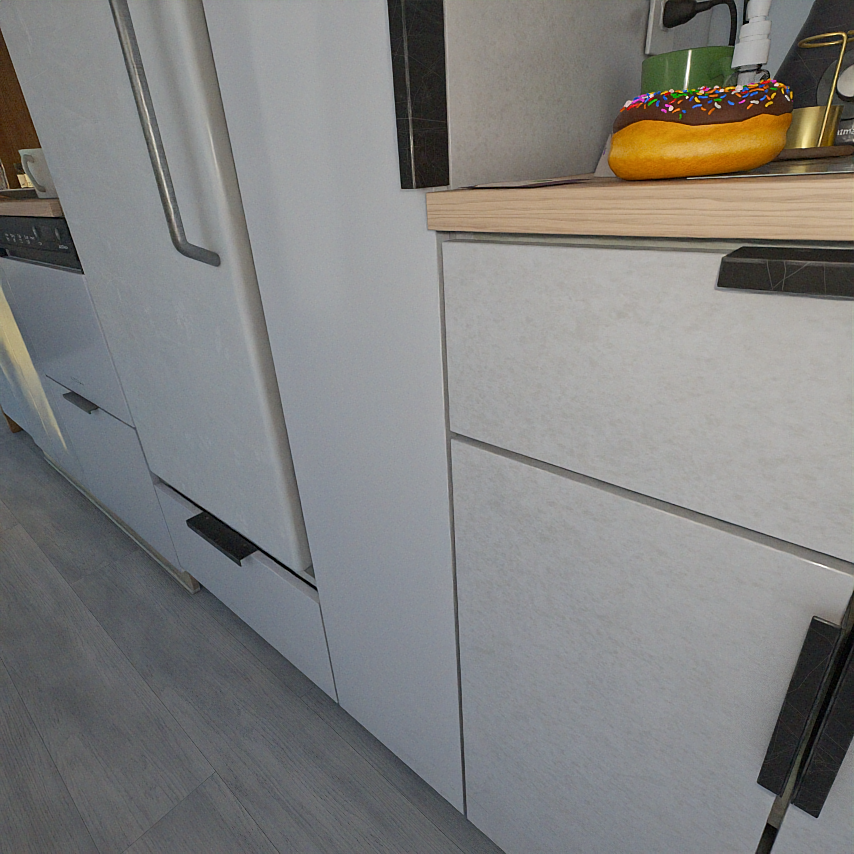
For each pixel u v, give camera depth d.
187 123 0.579
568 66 0.496
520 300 0.392
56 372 1.415
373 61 0.401
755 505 0.334
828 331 0.277
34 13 0.721
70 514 1.732
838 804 0.372
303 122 0.473
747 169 0.322
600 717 0.500
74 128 0.771
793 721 0.347
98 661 1.189
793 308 0.283
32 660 1.204
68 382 1.370
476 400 0.457
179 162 0.618
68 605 1.354
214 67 0.555
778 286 0.266
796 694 0.339
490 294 0.408
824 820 0.384
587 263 0.348
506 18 0.418
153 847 0.851
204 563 1.164
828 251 0.272
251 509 0.857
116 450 1.305
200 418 0.859
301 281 0.560
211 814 0.889
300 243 0.538
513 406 0.433
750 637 0.369
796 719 0.345
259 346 0.675
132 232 0.771
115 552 1.537
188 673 1.144
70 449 1.662
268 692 1.089
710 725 0.419
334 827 0.859
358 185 0.457
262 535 0.866
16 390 1.901
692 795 0.459
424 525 0.574
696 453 0.346
